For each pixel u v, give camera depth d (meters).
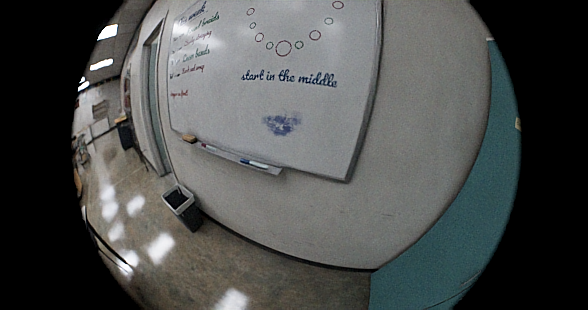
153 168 1.503
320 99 0.391
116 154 1.307
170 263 0.517
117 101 2.461
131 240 0.392
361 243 0.610
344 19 0.268
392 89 0.321
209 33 0.386
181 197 1.019
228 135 0.554
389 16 0.221
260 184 0.626
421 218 0.437
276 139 0.489
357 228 0.568
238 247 0.945
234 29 0.361
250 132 0.512
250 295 0.558
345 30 0.284
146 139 1.186
